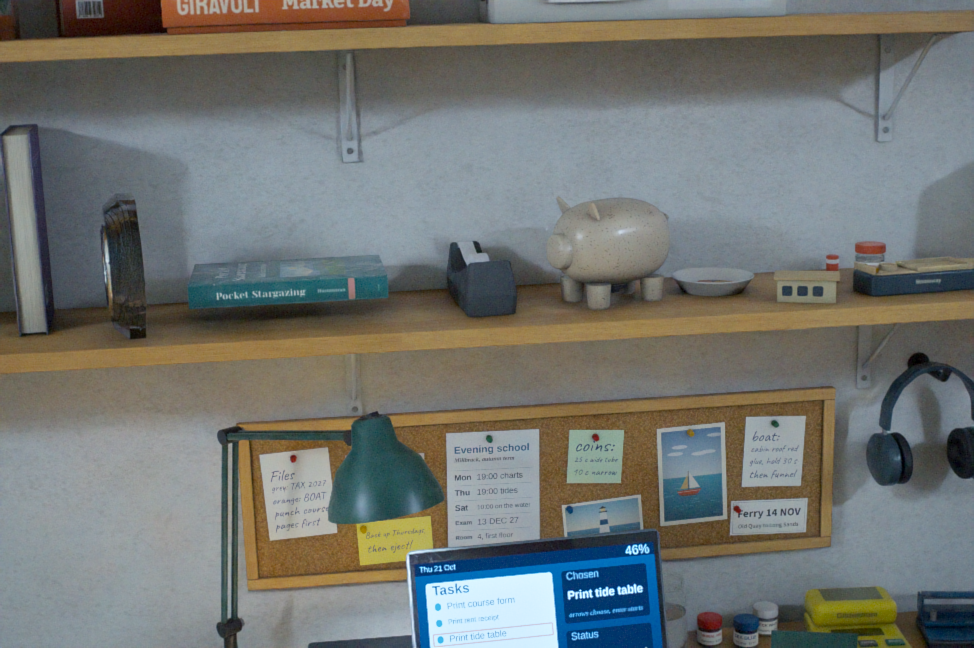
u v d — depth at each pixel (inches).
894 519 78.75
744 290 70.08
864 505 78.33
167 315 68.16
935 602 80.20
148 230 70.29
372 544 74.72
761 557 78.23
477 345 63.65
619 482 75.67
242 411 72.85
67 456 72.22
